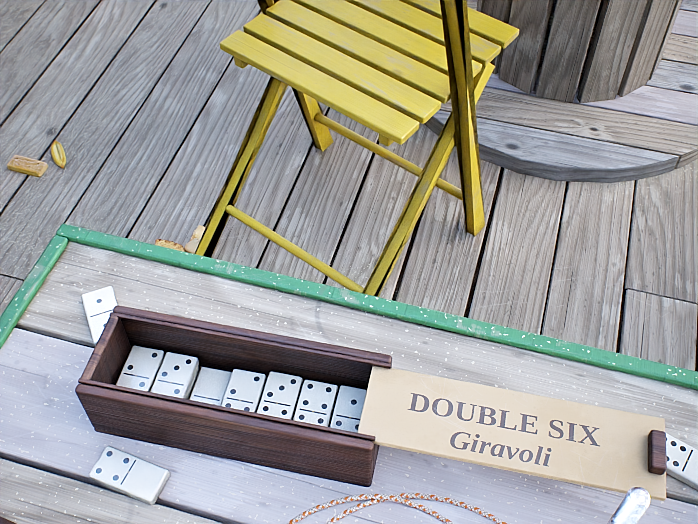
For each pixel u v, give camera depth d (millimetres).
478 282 1634
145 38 2113
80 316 690
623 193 1779
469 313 1591
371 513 585
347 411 606
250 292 704
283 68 1338
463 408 570
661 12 1752
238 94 1980
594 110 1877
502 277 1641
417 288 1625
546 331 1562
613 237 1703
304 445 563
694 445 617
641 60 1839
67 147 1870
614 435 558
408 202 1439
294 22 1413
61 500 591
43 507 588
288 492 594
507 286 1627
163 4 2203
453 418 566
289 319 687
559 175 1788
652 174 1803
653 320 1576
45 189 1790
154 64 2049
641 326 1568
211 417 563
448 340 674
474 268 1656
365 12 1430
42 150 1865
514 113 1871
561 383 649
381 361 590
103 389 576
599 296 1612
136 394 575
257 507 588
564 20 1736
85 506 589
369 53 1361
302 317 688
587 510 586
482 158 1838
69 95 1979
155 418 580
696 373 645
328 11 1432
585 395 643
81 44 2099
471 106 1330
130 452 614
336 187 1792
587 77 1831
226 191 1611
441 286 1628
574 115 1867
